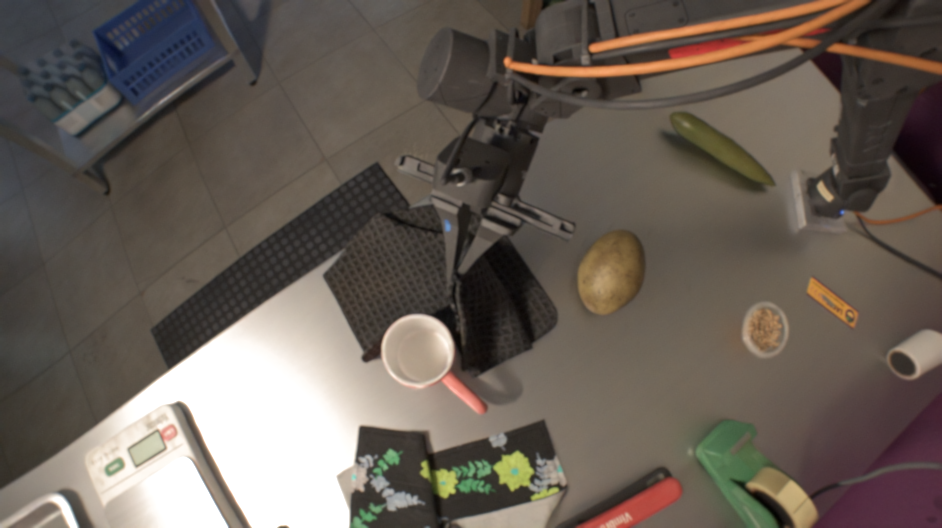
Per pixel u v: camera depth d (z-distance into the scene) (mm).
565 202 594
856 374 532
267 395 538
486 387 540
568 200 594
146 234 1525
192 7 1328
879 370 532
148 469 485
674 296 564
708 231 584
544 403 535
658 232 584
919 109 958
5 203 1572
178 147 1610
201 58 1452
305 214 1528
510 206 443
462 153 361
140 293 1472
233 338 554
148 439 495
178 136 1622
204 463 504
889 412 517
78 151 1376
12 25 1817
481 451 520
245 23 1755
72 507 494
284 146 1597
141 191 1568
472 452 520
